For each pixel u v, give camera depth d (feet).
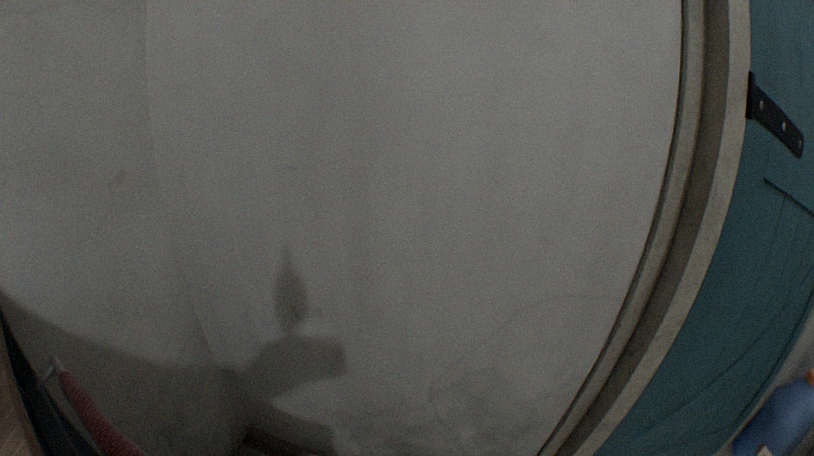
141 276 1.421
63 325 0.771
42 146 0.596
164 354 1.603
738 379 1.097
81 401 0.444
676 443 1.502
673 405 1.300
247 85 1.186
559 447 1.791
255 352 1.987
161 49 1.157
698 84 0.712
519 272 1.310
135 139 1.267
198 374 1.971
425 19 0.964
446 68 1.029
